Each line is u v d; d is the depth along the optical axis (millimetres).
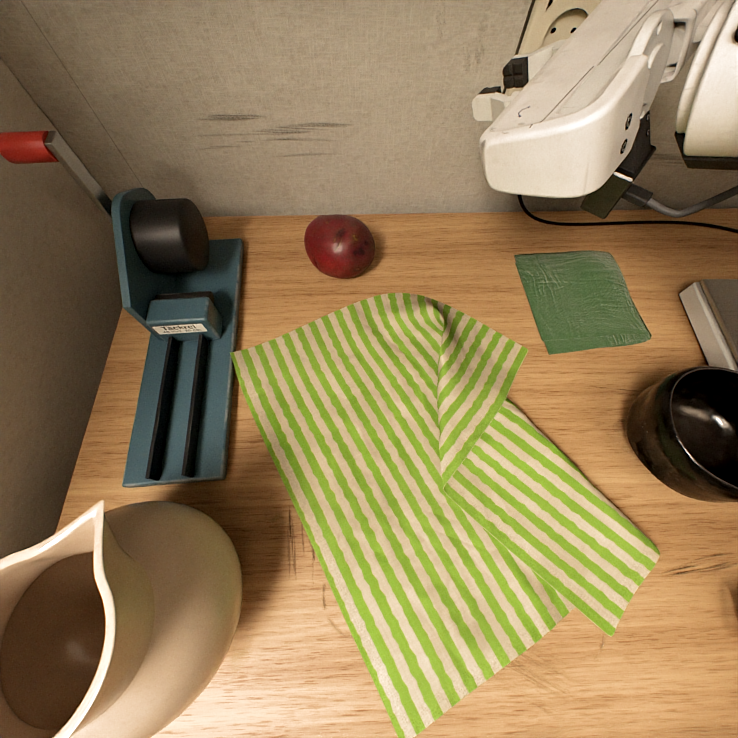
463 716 286
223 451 353
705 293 414
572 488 342
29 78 361
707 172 483
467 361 401
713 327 403
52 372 392
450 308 442
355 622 309
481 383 389
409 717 283
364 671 297
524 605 313
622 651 304
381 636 305
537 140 211
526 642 302
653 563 320
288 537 338
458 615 312
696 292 423
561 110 222
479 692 292
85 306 441
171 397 375
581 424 385
